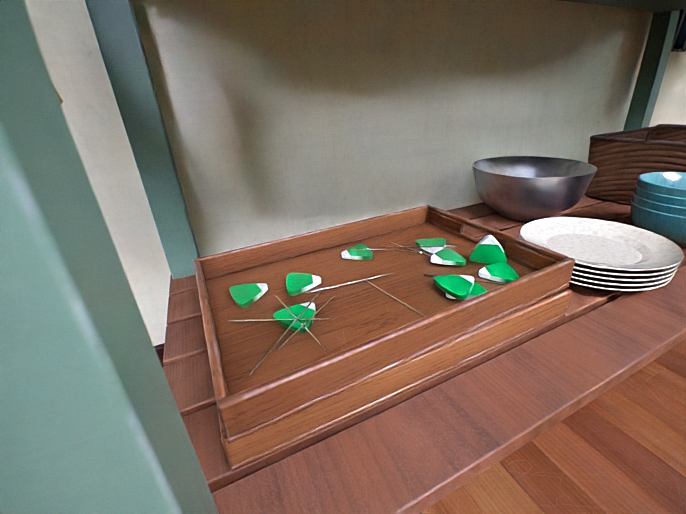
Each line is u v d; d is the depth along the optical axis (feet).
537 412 0.976
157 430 0.398
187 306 1.607
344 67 2.108
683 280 1.579
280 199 2.233
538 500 1.507
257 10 1.796
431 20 2.250
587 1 2.564
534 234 1.818
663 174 2.036
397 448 0.899
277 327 1.176
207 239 2.113
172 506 0.400
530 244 1.439
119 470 0.349
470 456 0.868
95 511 0.354
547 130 3.144
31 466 0.307
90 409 0.313
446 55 2.394
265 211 2.216
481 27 2.439
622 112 3.564
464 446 0.894
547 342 1.243
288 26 1.888
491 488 1.564
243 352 1.065
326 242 1.762
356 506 0.775
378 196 2.568
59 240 0.267
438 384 1.140
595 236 1.823
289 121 2.078
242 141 1.999
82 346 0.290
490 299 1.104
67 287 0.271
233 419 0.771
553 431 1.808
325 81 2.087
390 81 2.277
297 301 1.323
